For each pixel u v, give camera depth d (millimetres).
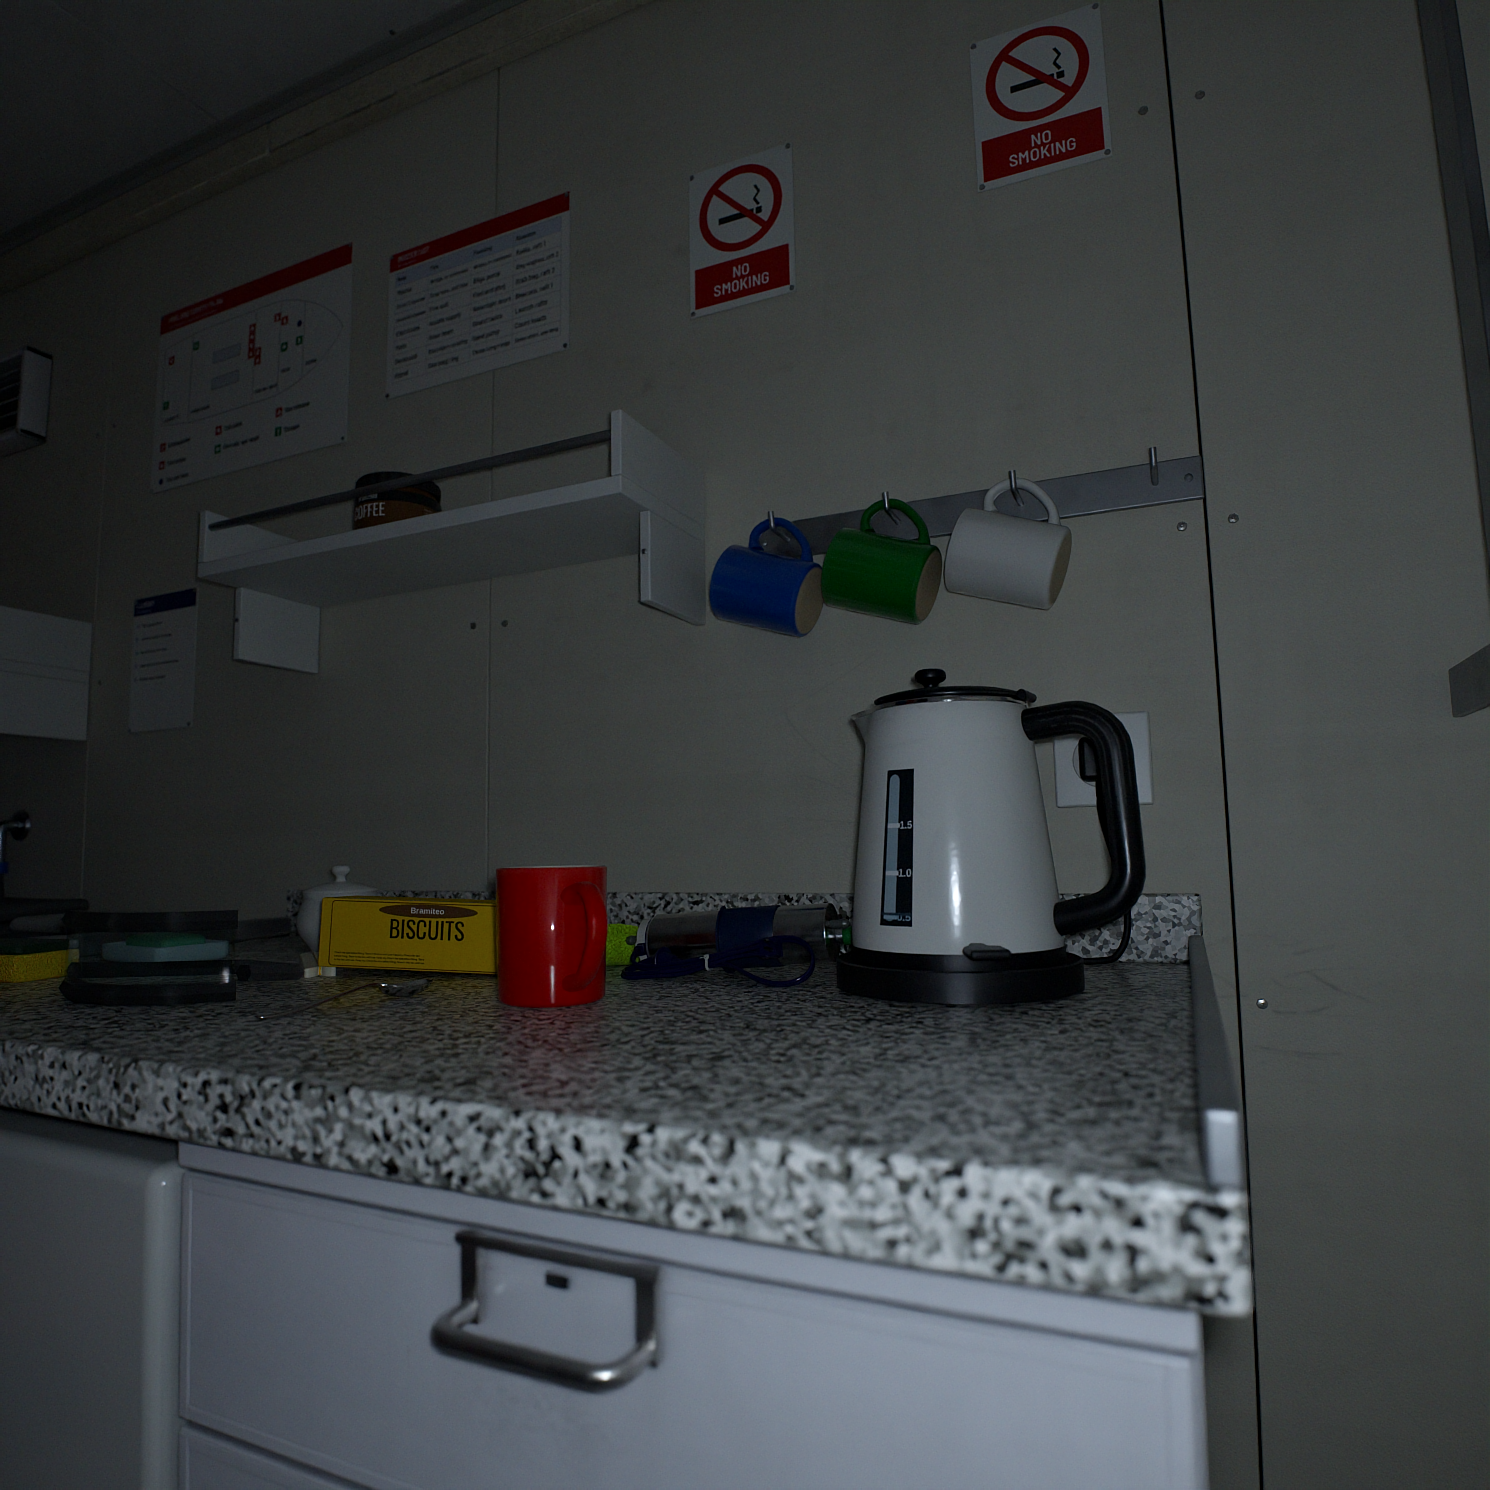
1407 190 834
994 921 670
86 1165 562
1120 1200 310
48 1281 566
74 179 1637
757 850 1042
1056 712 707
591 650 1154
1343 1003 805
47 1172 574
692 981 803
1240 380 880
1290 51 883
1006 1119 385
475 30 1283
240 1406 495
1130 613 904
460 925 855
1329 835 820
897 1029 578
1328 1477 778
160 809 1461
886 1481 355
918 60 1042
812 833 1018
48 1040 574
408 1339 453
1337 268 853
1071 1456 330
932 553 924
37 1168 579
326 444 1370
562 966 676
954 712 702
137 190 1581
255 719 1388
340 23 1341
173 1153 564
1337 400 845
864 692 1007
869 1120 388
